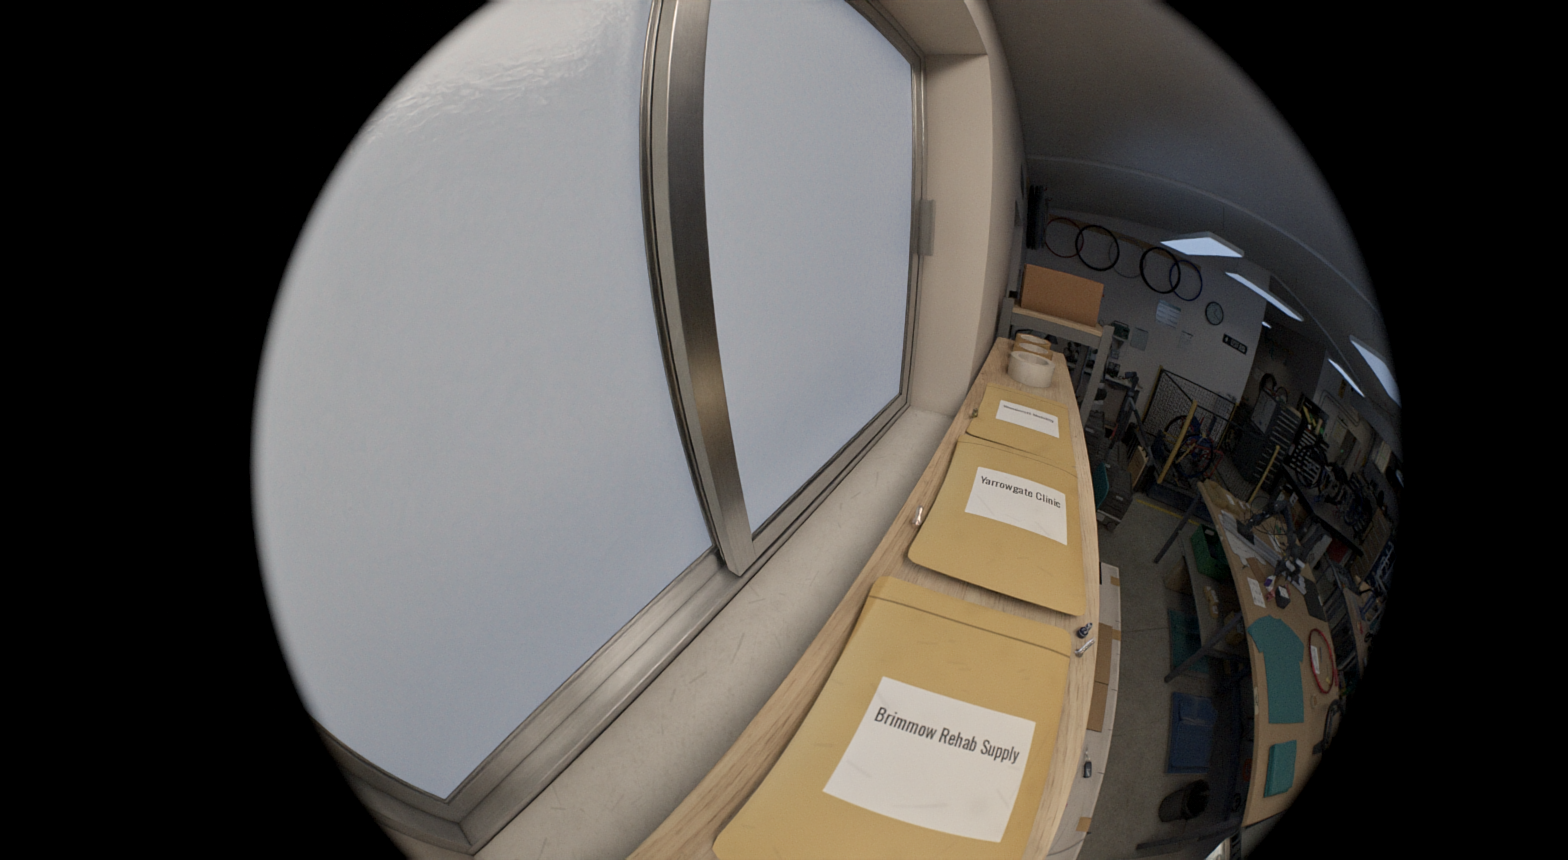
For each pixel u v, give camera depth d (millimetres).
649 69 123
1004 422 517
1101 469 1972
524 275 150
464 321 124
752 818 127
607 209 179
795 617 398
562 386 207
